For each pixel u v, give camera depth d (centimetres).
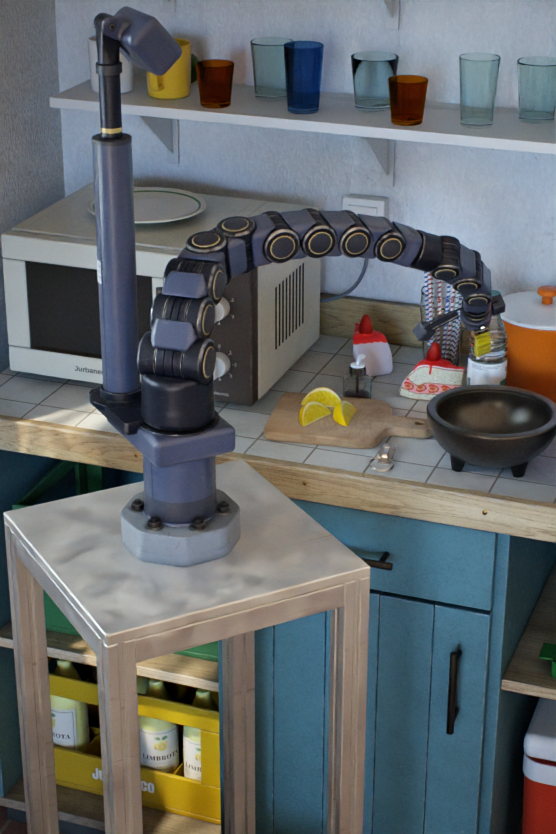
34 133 307.0
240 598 217.5
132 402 228.4
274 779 286.8
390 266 304.2
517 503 248.5
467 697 266.2
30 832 262.2
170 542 223.9
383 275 305.4
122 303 222.9
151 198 296.8
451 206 295.6
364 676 232.5
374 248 235.7
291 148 301.9
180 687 335.4
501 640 262.2
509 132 268.7
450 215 296.3
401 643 266.6
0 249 301.4
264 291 273.9
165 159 311.7
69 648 296.6
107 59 210.5
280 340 285.2
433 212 297.2
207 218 289.1
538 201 289.6
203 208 287.6
